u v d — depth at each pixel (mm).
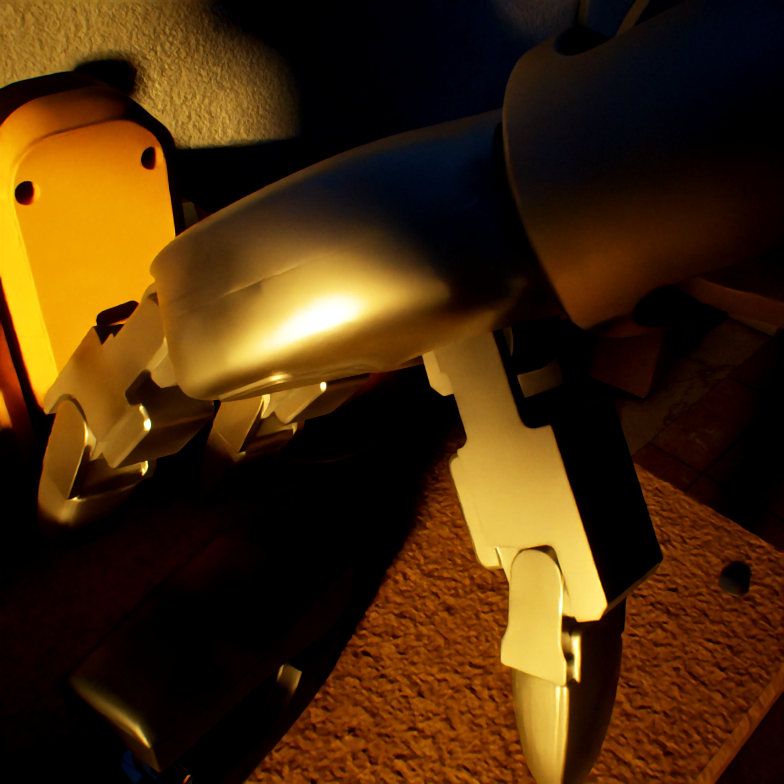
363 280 137
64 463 202
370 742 221
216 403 314
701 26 103
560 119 116
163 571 268
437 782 212
